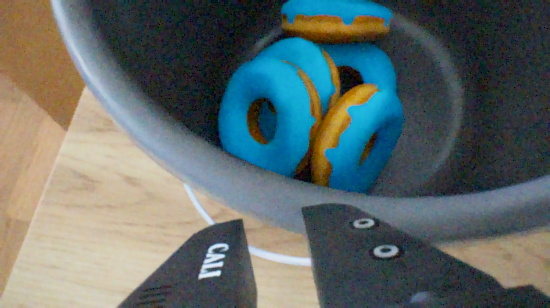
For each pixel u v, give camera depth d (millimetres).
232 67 480
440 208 185
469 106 451
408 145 448
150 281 124
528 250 414
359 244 122
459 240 186
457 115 454
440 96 464
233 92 396
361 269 110
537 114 340
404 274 104
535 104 351
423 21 484
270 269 419
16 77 1019
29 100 1522
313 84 374
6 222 1384
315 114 366
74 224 441
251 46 491
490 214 183
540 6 364
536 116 340
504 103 401
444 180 427
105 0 262
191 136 202
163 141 200
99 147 467
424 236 184
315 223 139
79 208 446
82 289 420
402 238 121
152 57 315
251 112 405
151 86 268
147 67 291
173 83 346
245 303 124
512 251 414
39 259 431
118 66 217
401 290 99
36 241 437
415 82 471
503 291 81
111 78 212
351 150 345
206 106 431
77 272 426
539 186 187
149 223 438
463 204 185
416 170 439
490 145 394
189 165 197
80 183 455
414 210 185
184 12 388
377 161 403
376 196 191
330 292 103
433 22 478
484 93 437
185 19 391
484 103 435
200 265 127
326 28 407
